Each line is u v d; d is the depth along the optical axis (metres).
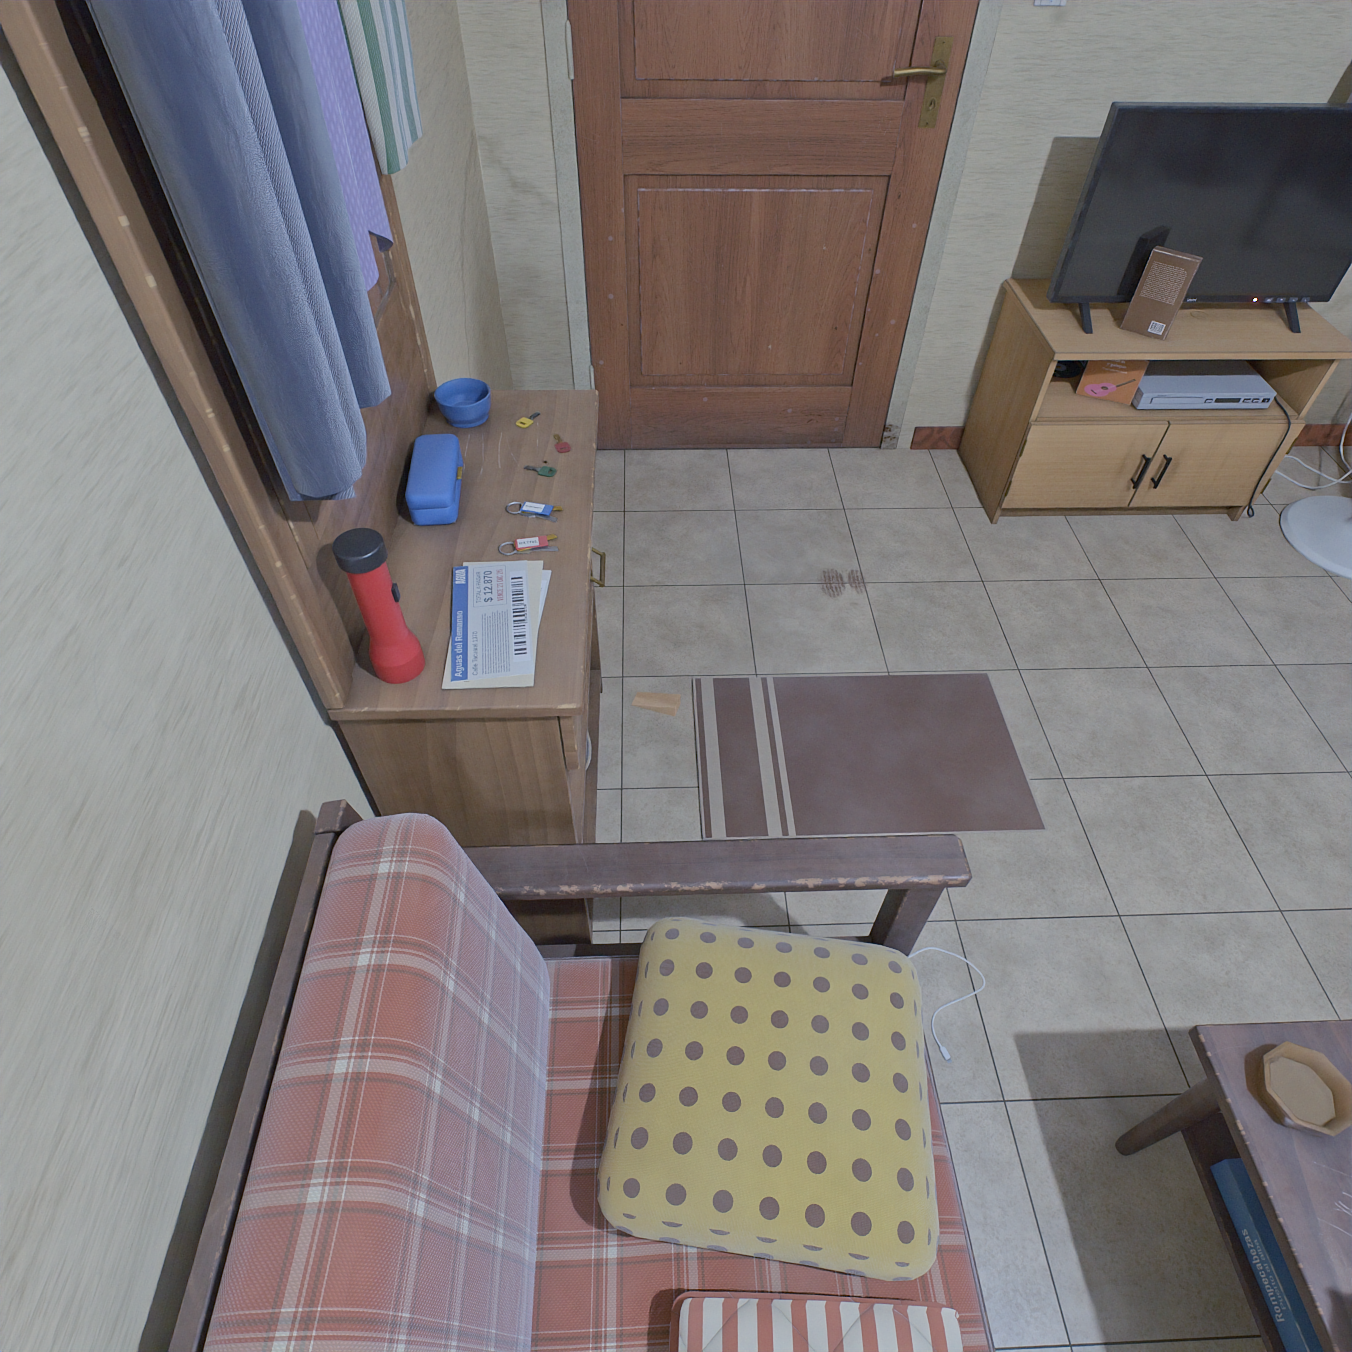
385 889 0.781
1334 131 1.856
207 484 0.758
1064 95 2.018
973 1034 1.511
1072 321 2.159
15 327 0.529
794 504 2.534
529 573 1.137
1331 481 2.658
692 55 1.931
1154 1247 1.303
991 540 2.436
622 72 1.955
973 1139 1.399
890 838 1.132
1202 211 1.972
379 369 0.850
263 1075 0.706
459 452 1.270
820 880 1.091
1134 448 2.282
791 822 1.787
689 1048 0.988
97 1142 0.592
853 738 1.939
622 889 1.082
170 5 0.495
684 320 2.397
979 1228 1.315
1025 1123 1.416
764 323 2.413
